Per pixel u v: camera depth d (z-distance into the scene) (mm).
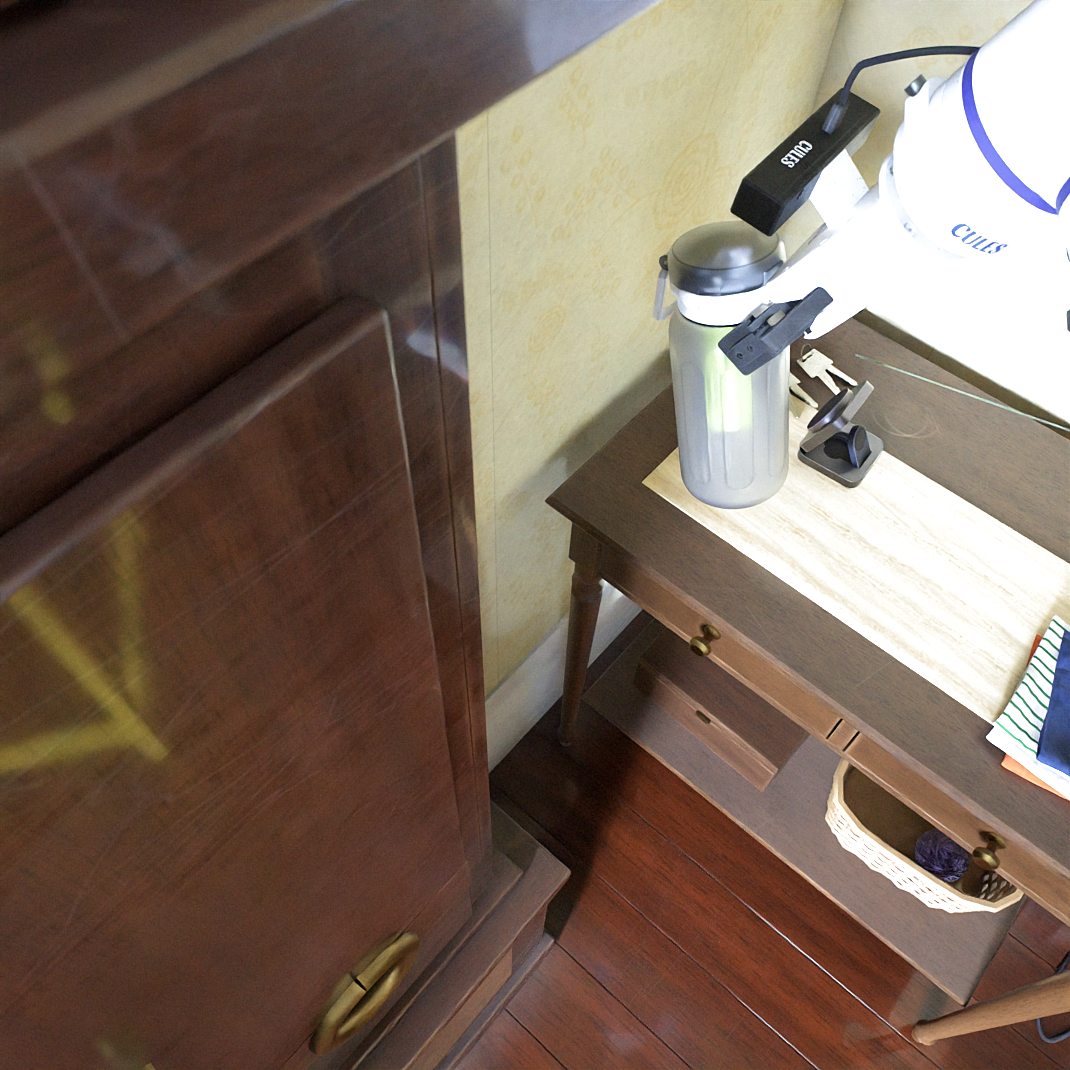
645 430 1067
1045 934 1476
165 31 139
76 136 130
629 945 1451
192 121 142
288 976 577
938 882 1216
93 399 229
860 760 974
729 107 912
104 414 235
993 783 858
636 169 842
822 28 970
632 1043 1380
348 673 391
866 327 1163
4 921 300
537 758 1606
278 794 408
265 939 505
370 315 269
